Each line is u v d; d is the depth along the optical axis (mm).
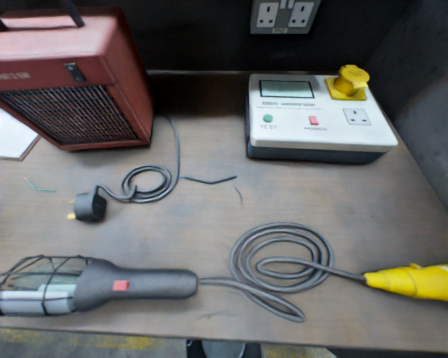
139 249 298
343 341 236
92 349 893
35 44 233
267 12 384
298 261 269
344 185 349
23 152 401
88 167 382
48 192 354
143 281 230
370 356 478
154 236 308
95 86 262
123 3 415
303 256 288
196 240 303
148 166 374
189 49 501
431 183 348
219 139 413
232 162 381
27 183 365
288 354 869
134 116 319
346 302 257
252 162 380
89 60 225
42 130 334
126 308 259
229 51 502
